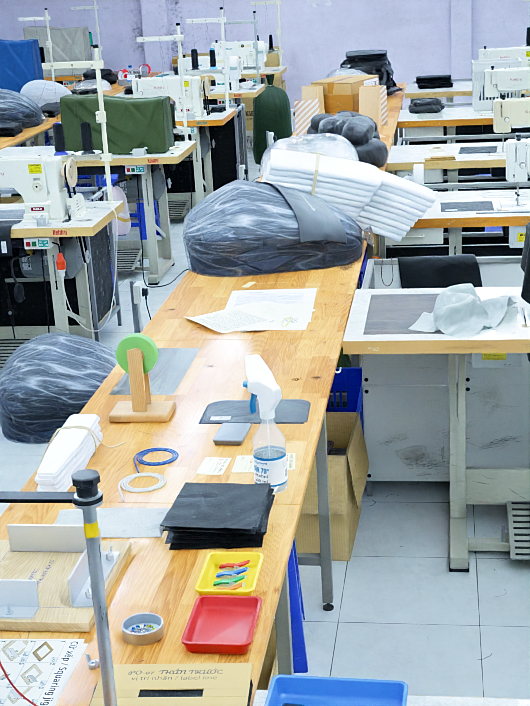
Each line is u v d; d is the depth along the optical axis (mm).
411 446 4222
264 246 4283
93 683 1942
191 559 2319
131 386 3002
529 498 3973
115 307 6392
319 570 3820
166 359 3466
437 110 8017
